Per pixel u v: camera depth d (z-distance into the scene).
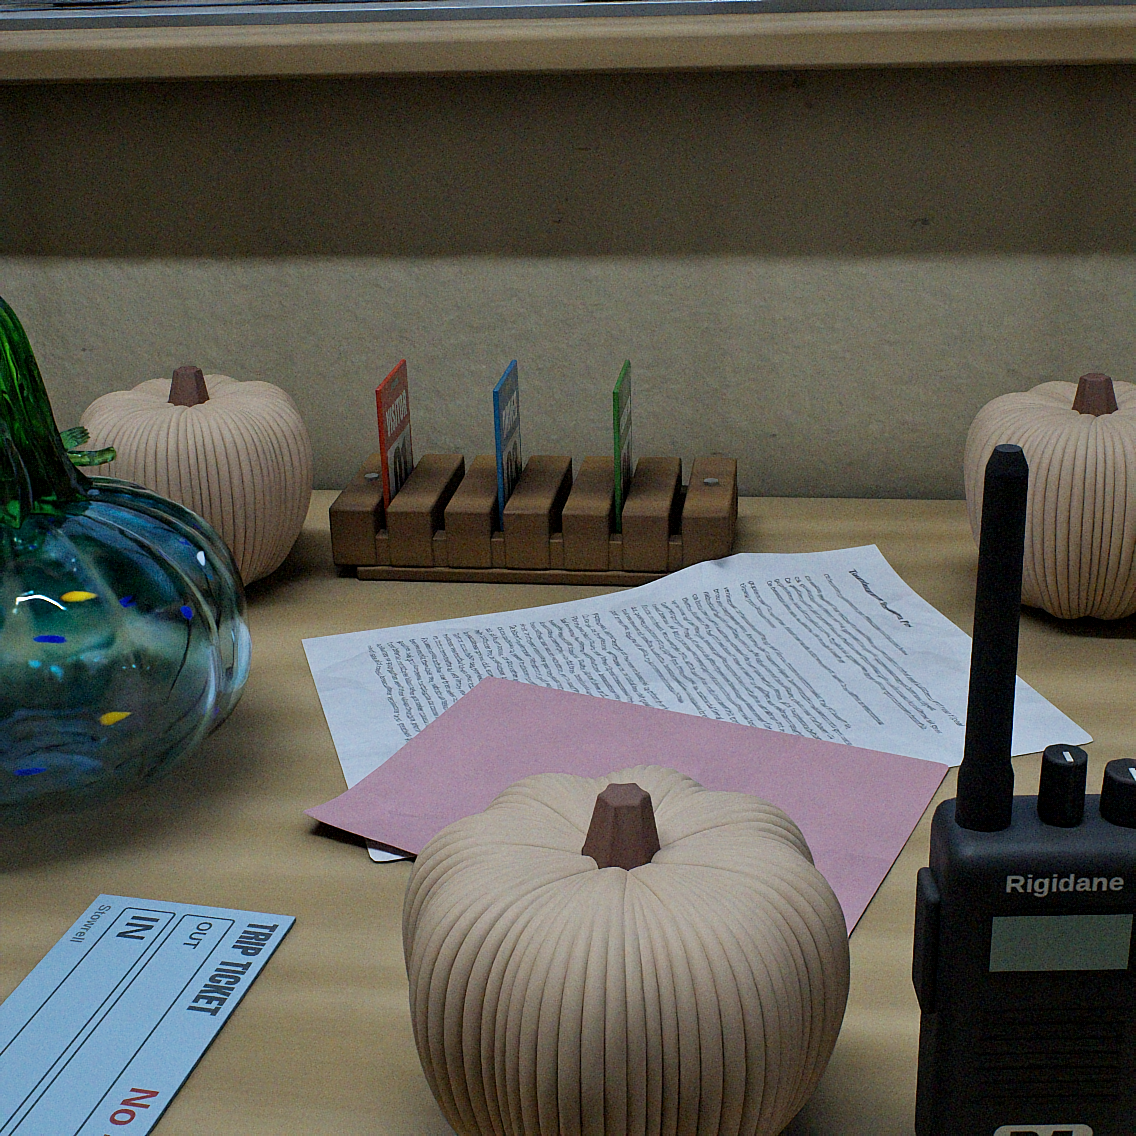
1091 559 0.758
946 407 0.949
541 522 0.852
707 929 0.407
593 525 0.849
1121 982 0.424
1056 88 0.878
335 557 0.875
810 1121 0.488
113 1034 0.533
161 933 0.584
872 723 0.713
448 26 0.908
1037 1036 0.430
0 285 0.999
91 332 1.002
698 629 0.807
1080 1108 0.439
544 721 0.723
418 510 0.859
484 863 0.437
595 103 0.913
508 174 0.933
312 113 0.936
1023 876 0.413
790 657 0.775
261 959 0.568
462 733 0.715
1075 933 0.418
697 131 0.911
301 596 0.862
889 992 0.543
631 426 0.902
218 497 0.810
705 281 0.941
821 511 0.951
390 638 0.809
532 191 0.935
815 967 0.424
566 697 0.743
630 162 0.922
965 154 0.896
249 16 0.965
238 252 0.971
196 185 0.960
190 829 0.652
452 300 0.965
